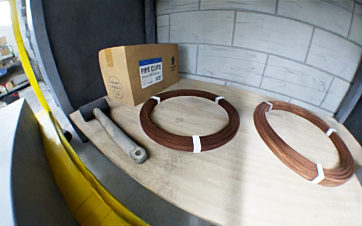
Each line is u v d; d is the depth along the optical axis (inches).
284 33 14.13
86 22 12.77
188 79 27.39
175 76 23.49
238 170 7.98
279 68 17.85
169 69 20.69
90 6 11.86
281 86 19.26
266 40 16.61
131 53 12.38
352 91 9.24
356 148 6.76
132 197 11.45
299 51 14.14
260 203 5.58
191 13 20.26
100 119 11.17
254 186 6.69
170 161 8.87
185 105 16.53
